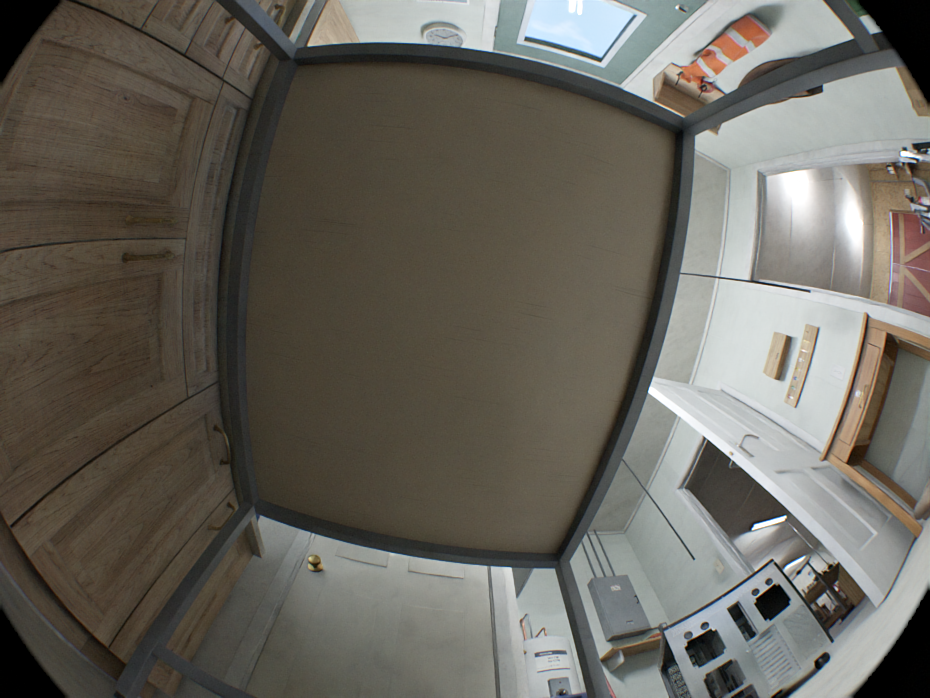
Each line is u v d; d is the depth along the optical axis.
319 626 0.810
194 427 0.692
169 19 0.202
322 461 0.749
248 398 0.711
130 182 0.344
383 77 0.534
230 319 0.626
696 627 0.558
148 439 0.503
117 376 0.409
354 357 0.682
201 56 0.352
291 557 1.076
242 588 0.842
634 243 0.617
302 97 0.539
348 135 0.568
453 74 0.534
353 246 0.627
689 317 2.320
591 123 0.555
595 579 2.127
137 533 0.414
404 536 0.806
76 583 0.168
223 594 0.724
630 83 1.439
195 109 0.428
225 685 0.245
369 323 0.665
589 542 2.716
